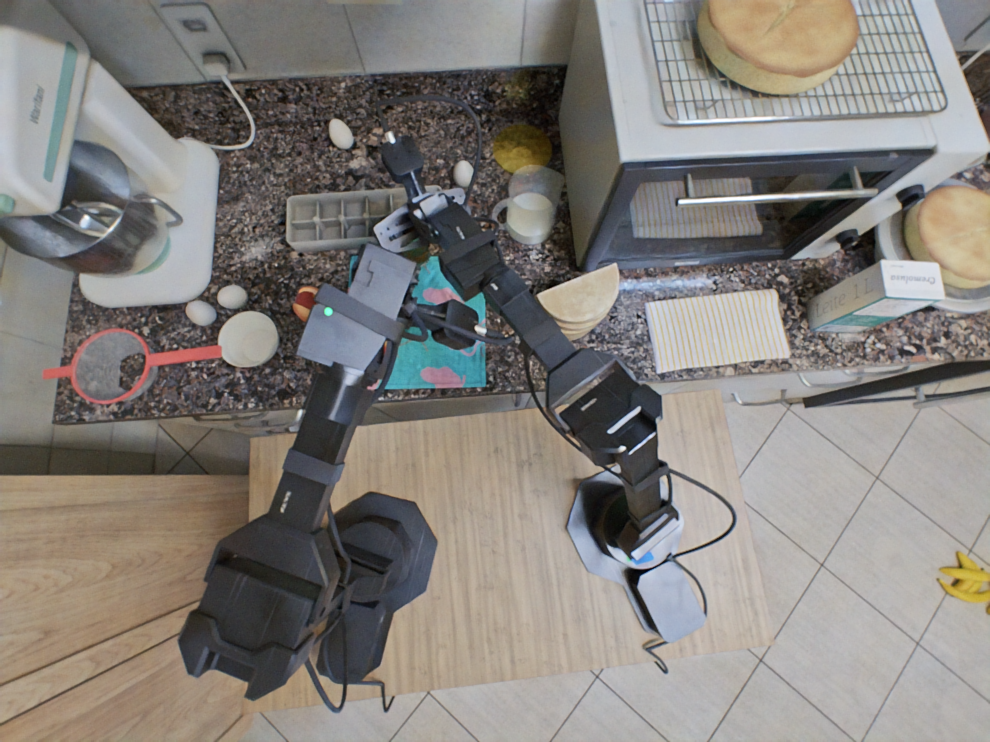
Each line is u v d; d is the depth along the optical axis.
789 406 1.714
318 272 0.831
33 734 0.707
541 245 0.852
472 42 0.769
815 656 1.519
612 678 1.492
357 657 0.691
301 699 0.723
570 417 0.470
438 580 0.768
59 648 0.769
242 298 0.785
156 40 0.720
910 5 0.583
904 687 1.502
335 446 0.362
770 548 1.595
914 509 1.635
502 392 0.791
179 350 0.741
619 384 0.477
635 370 0.801
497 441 0.823
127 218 0.653
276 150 0.887
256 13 0.693
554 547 0.784
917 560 1.595
